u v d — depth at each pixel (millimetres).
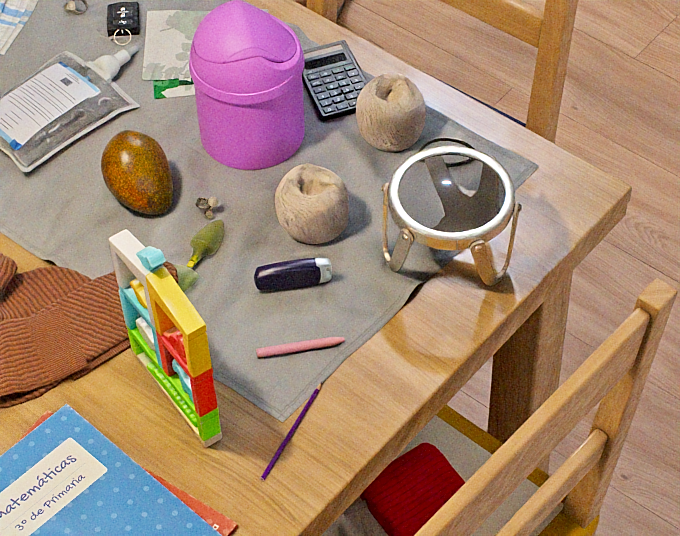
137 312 1757
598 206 1933
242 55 1861
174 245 1906
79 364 1791
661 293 1661
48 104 2002
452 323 1833
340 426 1753
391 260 1854
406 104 1951
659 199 2942
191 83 2060
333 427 1752
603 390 1686
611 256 2865
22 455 1723
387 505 1977
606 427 1834
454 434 2075
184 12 2128
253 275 1876
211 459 1730
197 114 2027
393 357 1806
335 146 1989
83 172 1977
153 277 1624
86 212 1936
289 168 1969
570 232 1910
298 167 1886
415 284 1855
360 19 3236
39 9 2152
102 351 1808
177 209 1931
